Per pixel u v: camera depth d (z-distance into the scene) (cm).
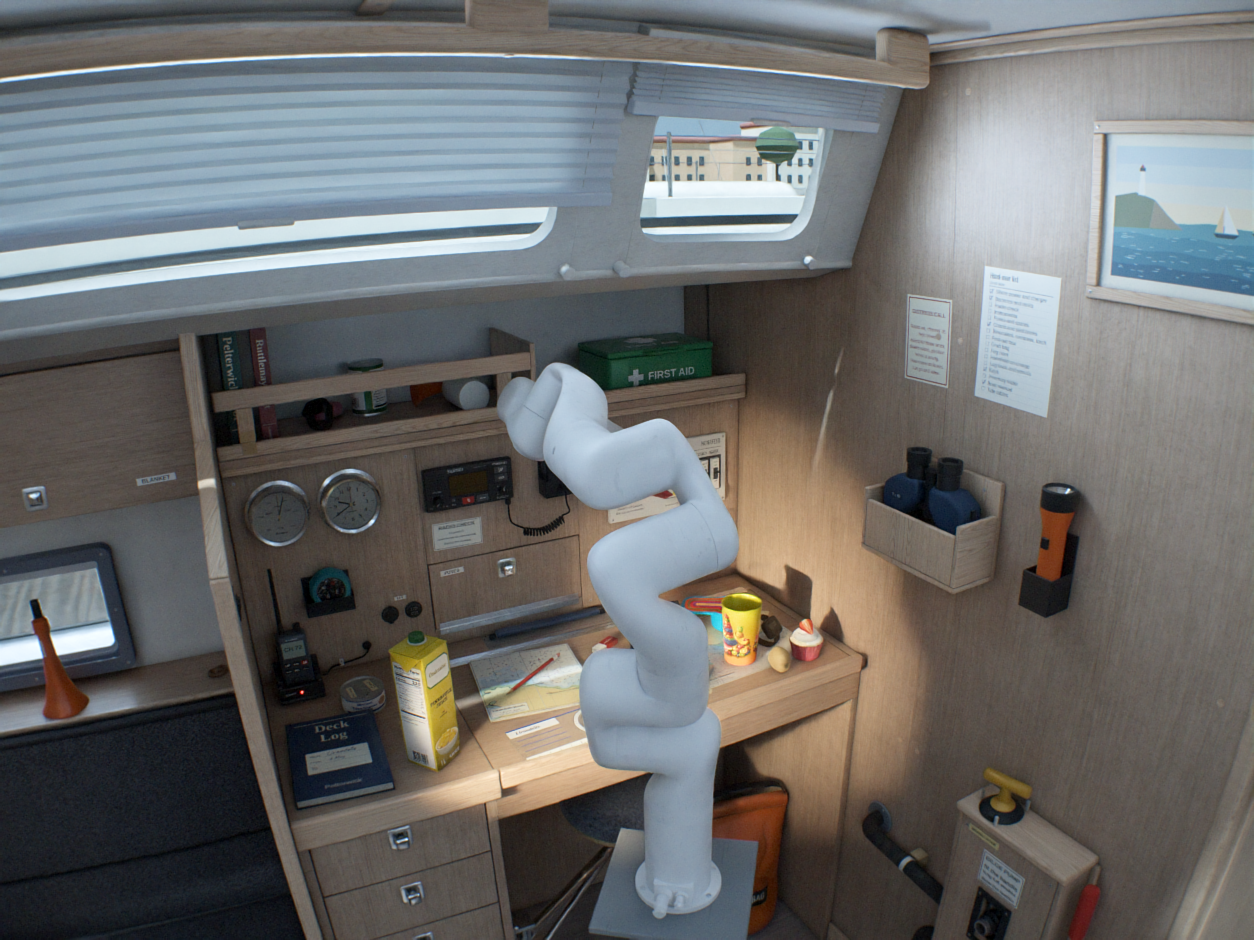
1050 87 110.7
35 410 119.9
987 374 132.0
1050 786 129.5
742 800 196.5
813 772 189.7
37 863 134.1
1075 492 117.2
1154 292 102.3
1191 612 103.7
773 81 122.1
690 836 110.5
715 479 199.2
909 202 140.8
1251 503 94.1
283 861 116.7
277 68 89.4
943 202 133.9
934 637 151.7
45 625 140.7
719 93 119.3
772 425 188.6
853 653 172.3
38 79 76.6
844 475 168.9
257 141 93.5
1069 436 119.3
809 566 184.0
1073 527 120.8
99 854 139.8
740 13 103.7
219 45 71.6
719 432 198.2
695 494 97.4
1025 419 126.4
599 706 100.9
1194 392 99.7
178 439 132.0
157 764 142.9
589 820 172.4
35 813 132.8
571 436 103.5
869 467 161.7
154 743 142.2
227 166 94.2
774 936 198.2
